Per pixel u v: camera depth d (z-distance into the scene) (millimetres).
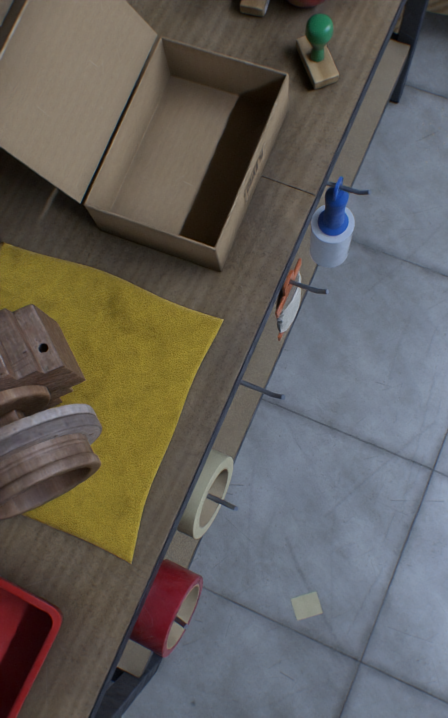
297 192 759
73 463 601
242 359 725
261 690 1488
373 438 1580
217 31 812
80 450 619
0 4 614
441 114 1735
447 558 1510
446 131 1724
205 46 809
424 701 1454
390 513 1541
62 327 750
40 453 593
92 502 706
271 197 761
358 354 1624
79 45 676
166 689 1506
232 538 1561
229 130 779
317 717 1466
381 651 1483
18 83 638
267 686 1488
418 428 1575
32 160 660
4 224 783
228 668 1503
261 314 733
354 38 793
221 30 811
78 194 703
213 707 1489
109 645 676
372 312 1643
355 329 1638
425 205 1688
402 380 1602
